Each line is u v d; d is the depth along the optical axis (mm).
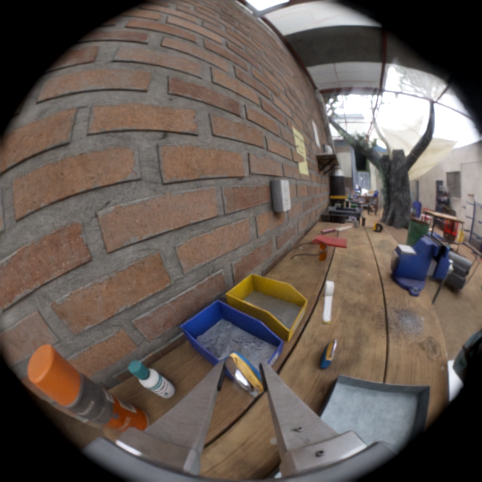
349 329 237
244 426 104
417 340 114
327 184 1699
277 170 534
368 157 3475
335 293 360
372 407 64
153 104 161
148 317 226
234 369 67
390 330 181
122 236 186
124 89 104
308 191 905
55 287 95
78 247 129
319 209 1255
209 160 292
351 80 1470
